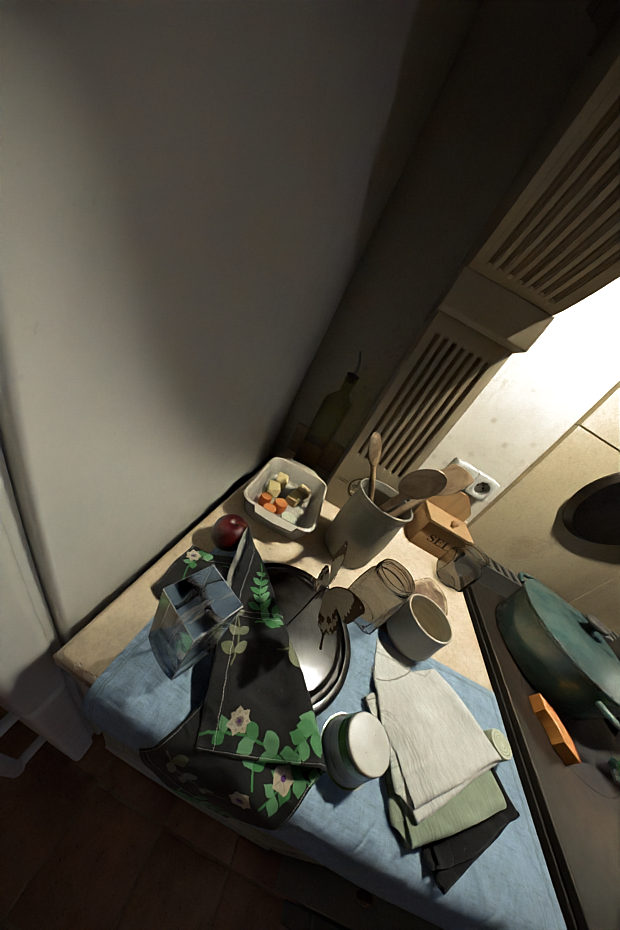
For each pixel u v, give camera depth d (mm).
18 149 75
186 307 184
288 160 185
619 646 514
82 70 77
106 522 233
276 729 226
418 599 410
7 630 183
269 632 289
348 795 222
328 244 333
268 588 339
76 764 622
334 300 499
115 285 130
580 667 372
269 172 176
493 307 357
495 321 363
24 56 66
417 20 215
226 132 133
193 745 206
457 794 238
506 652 470
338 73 175
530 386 543
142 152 106
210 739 209
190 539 378
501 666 435
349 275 494
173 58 95
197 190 139
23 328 104
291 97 154
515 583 670
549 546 657
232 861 606
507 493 635
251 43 115
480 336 405
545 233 254
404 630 364
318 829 199
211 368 258
